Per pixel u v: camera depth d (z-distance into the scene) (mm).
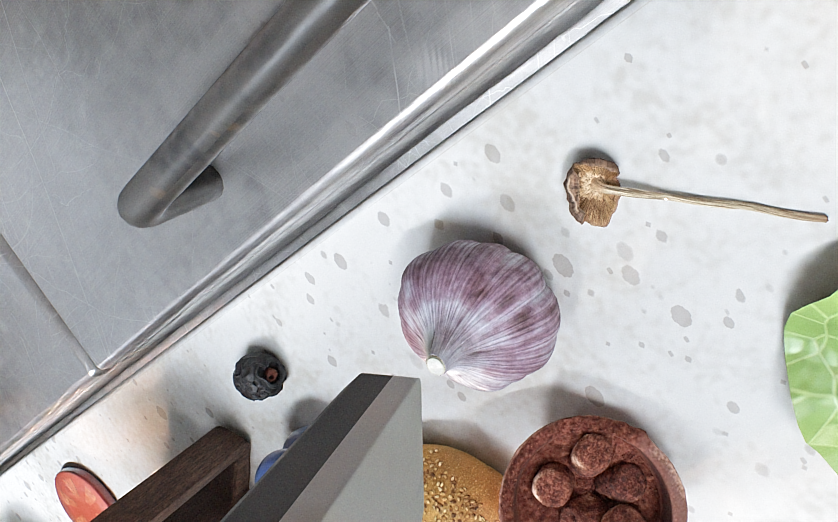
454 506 285
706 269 227
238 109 183
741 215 216
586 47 219
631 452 256
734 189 214
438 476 291
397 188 274
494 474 294
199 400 395
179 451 426
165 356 394
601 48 217
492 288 232
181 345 383
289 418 361
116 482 482
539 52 247
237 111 183
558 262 252
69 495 509
